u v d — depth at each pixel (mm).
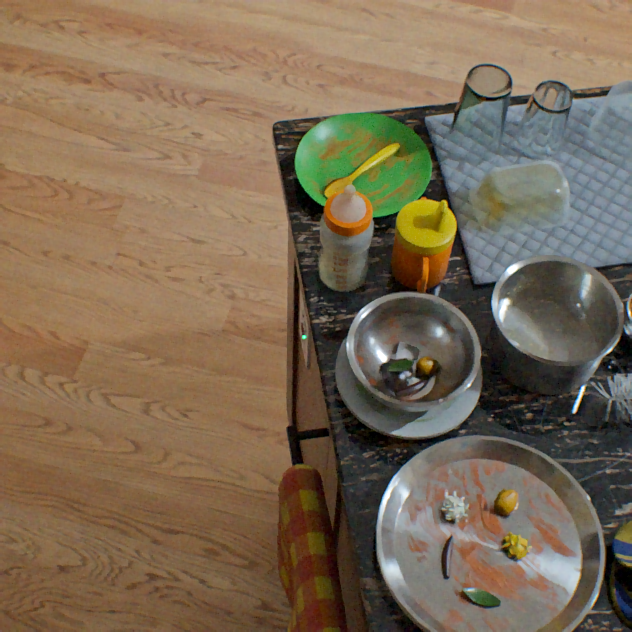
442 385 1229
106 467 2176
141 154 2628
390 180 1414
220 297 2407
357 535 1150
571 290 1284
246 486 2161
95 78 2762
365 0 2949
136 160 2617
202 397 2268
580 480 1191
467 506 1144
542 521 1151
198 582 2052
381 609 1107
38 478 2159
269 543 2098
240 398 2269
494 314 1206
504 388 1252
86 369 2298
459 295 1321
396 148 1431
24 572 2053
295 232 1367
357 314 1302
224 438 2218
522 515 1154
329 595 1219
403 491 1159
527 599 1104
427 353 1257
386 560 1107
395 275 1325
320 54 2831
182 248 2477
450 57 2838
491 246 1352
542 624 1091
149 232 2500
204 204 2549
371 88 2769
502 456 1186
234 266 2454
